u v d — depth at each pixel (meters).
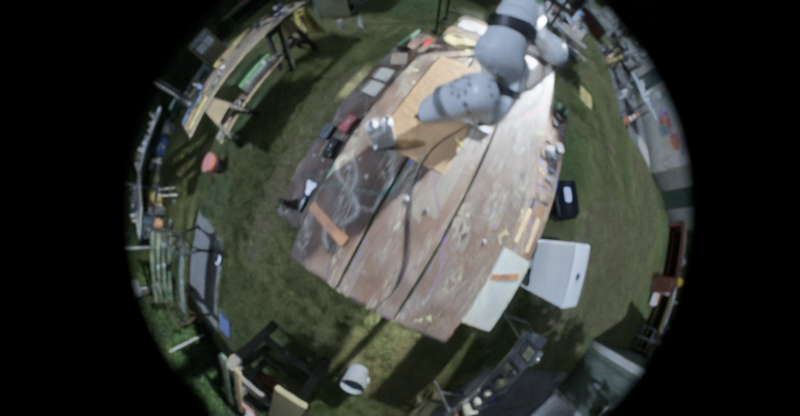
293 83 1.471
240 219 1.341
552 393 1.171
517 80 0.215
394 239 0.608
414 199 0.618
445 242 0.608
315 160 0.984
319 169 0.941
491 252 0.605
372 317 1.281
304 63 1.469
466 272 0.600
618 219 1.373
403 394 1.240
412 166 0.665
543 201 0.932
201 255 1.319
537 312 1.282
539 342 0.813
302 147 1.414
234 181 1.367
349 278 0.598
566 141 1.425
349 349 1.286
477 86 0.207
